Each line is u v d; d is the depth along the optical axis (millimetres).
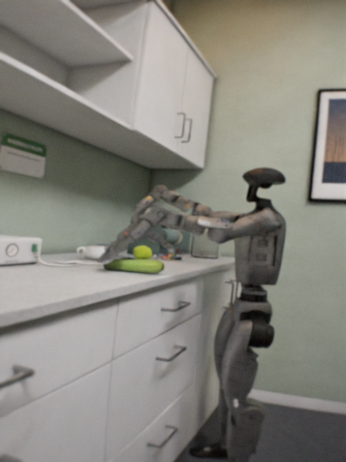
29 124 1354
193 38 2255
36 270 966
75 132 1501
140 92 1407
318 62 2014
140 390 958
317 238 1961
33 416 589
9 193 1299
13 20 1125
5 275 842
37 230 1439
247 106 2124
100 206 1812
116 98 1424
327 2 2012
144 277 962
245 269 1262
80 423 716
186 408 1317
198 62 1929
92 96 1458
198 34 2247
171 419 1187
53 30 1195
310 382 1925
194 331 1325
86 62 1449
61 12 1077
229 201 2120
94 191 1756
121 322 839
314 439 1579
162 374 1086
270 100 2085
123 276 955
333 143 1955
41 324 600
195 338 1342
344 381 1873
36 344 592
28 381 578
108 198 1870
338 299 1911
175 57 1665
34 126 1377
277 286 2009
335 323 1908
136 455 962
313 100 2012
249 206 2083
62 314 647
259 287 1328
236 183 2115
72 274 933
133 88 1403
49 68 1399
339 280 1916
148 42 1425
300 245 1986
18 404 557
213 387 1637
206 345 1479
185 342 1247
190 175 2205
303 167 2006
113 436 841
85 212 1706
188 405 1335
